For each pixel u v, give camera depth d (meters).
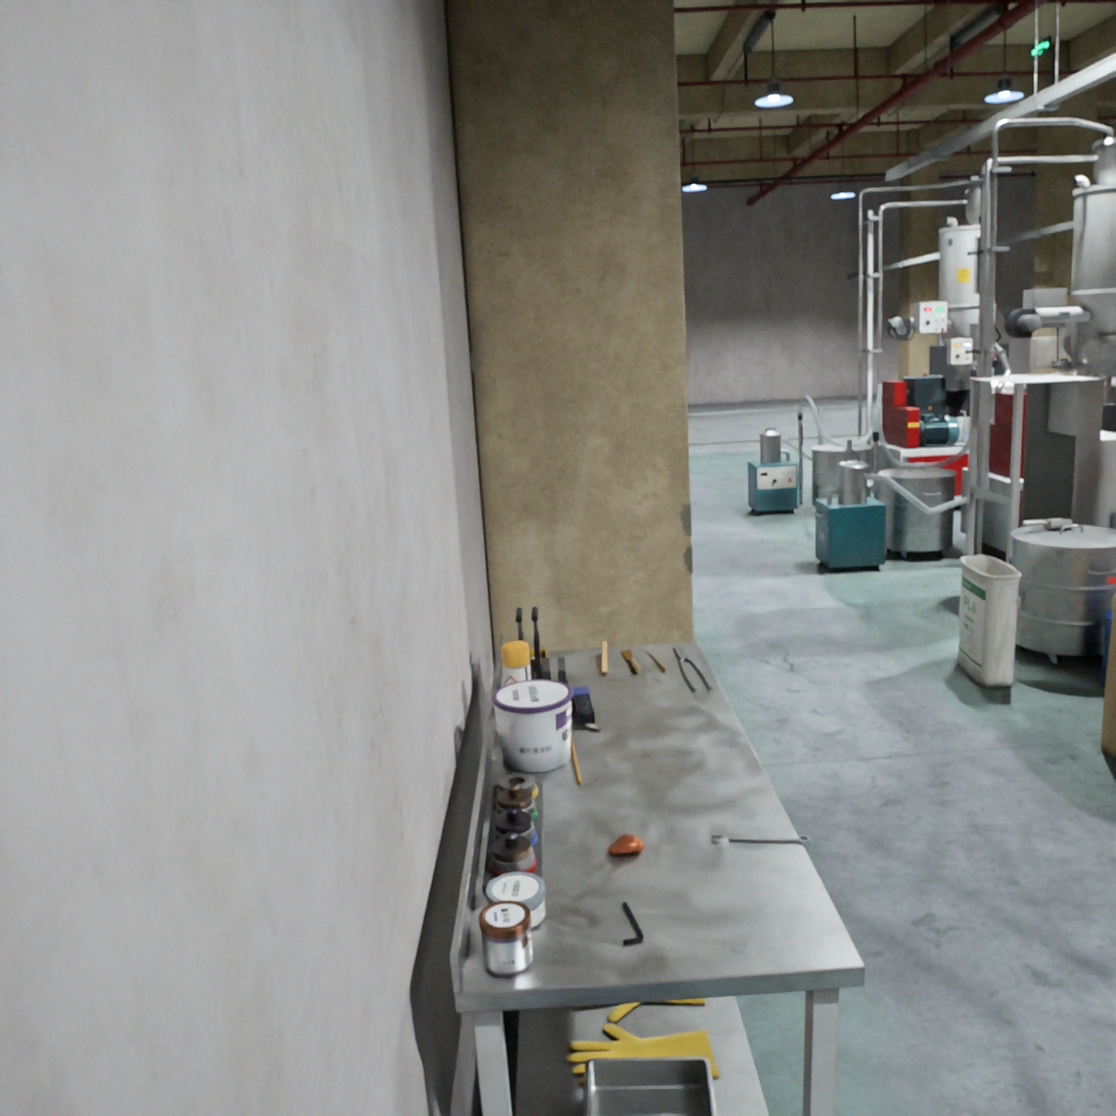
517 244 2.997
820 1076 1.345
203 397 0.673
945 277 8.733
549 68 2.878
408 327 1.721
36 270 0.452
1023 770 3.608
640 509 3.199
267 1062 0.712
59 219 0.476
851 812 3.385
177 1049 0.555
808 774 3.705
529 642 3.299
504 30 2.851
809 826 3.308
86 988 0.456
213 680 0.661
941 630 5.366
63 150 0.482
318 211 1.058
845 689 4.568
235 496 0.731
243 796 0.706
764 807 1.745
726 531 8.511
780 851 1.590
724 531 8.517
